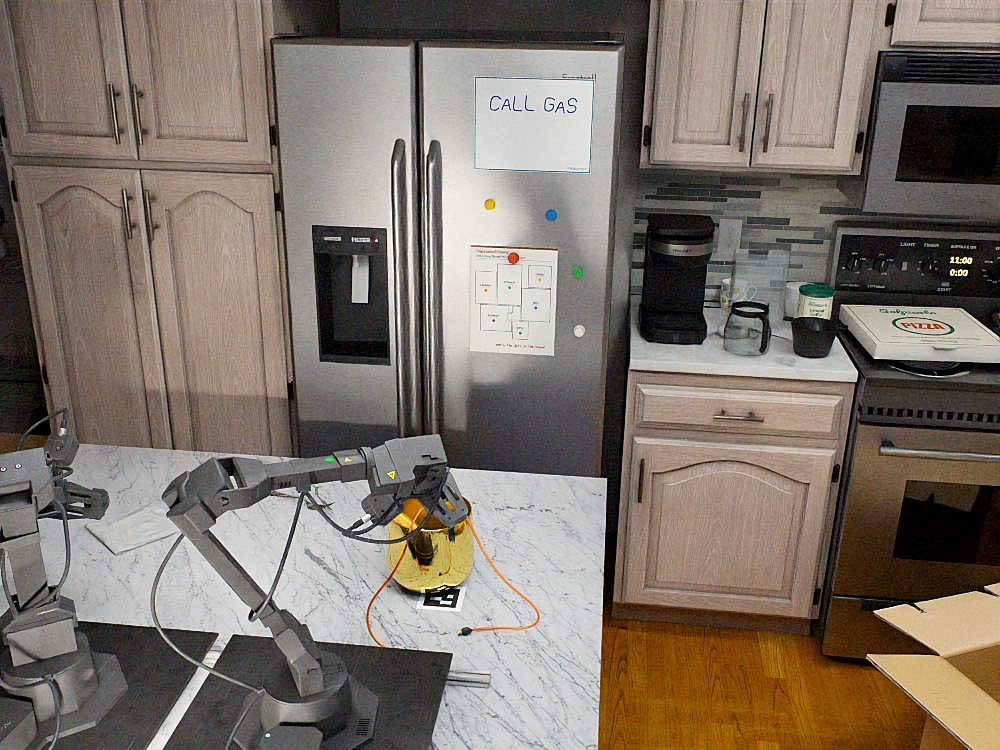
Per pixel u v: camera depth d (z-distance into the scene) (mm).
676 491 2796
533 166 2316
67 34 2544
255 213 2654
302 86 2322
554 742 1466
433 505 1393
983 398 2524
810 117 2661
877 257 3002
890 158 2616
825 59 2603
